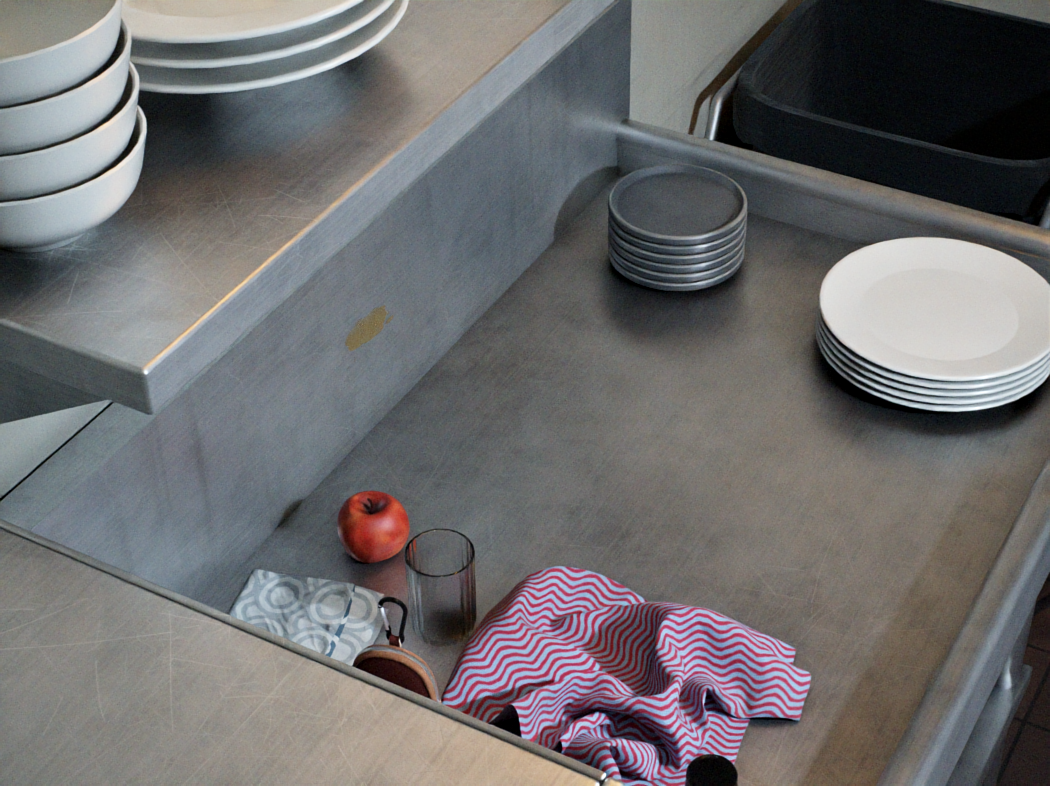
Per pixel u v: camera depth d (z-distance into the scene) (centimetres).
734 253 220.5
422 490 194.7
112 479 162.3
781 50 283.0
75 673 100.2
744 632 171.3
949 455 197.5
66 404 120.3
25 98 107.2
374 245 190.9
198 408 171.0
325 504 193.3
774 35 281.9
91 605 104.2
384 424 203.2
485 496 193.8
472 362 211.6
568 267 225.9
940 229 221.7
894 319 207.7
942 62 293.8
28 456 159.4
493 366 210.9
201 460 174.1
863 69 300.3
